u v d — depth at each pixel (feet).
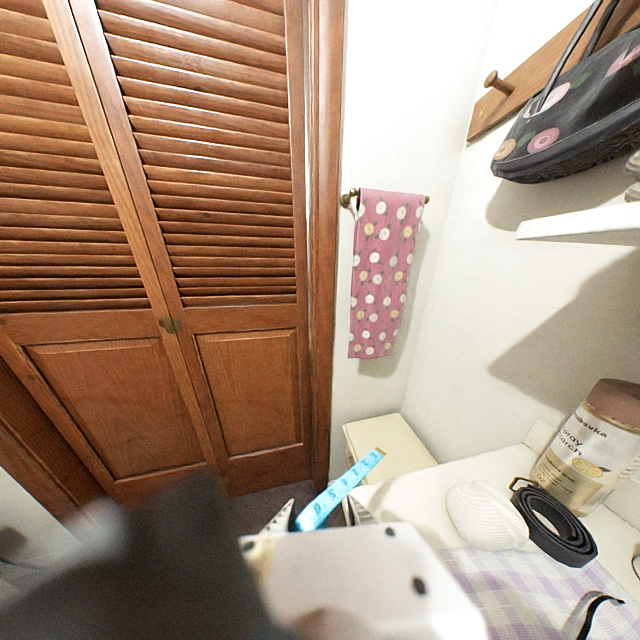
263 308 1.924
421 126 1.467
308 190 1.593
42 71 1.111
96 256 1.474
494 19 1.316
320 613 0.183
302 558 0.273
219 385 2.149
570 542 0.745
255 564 0.267
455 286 1.748
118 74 1.183
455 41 1.320
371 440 2.133
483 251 1.481
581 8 0.942
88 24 1.074
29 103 1.137
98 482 2.287
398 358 2.353
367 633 0.176
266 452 2.733
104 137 1.247
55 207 1.333
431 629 0.185
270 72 1.313
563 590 0.689
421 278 1.989
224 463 2.622
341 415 2.510
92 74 1.147
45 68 1.106
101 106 1.196
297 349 2.212
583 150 0.787
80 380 1.790
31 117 1.177
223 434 2.464
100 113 1.205
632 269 0.845
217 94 1.317
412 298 2.059
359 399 2.473
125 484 2.371
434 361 2.062
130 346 1.782
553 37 1.007
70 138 1.242
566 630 0.614
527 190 1.192
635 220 0.410
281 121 1.445
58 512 1.999
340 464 2.929
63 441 1.969
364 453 1.994
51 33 1.073
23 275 1.443
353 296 1.617
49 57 1.104
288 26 1.247
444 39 1.303
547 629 0.615
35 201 1.290
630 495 0.859
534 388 1.215
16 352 1.585
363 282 1.591
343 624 0.175
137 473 2.370
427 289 2.059
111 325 1.671
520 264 1.250
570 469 0.859
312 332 1.934
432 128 1.489
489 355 1.481
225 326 1.905
